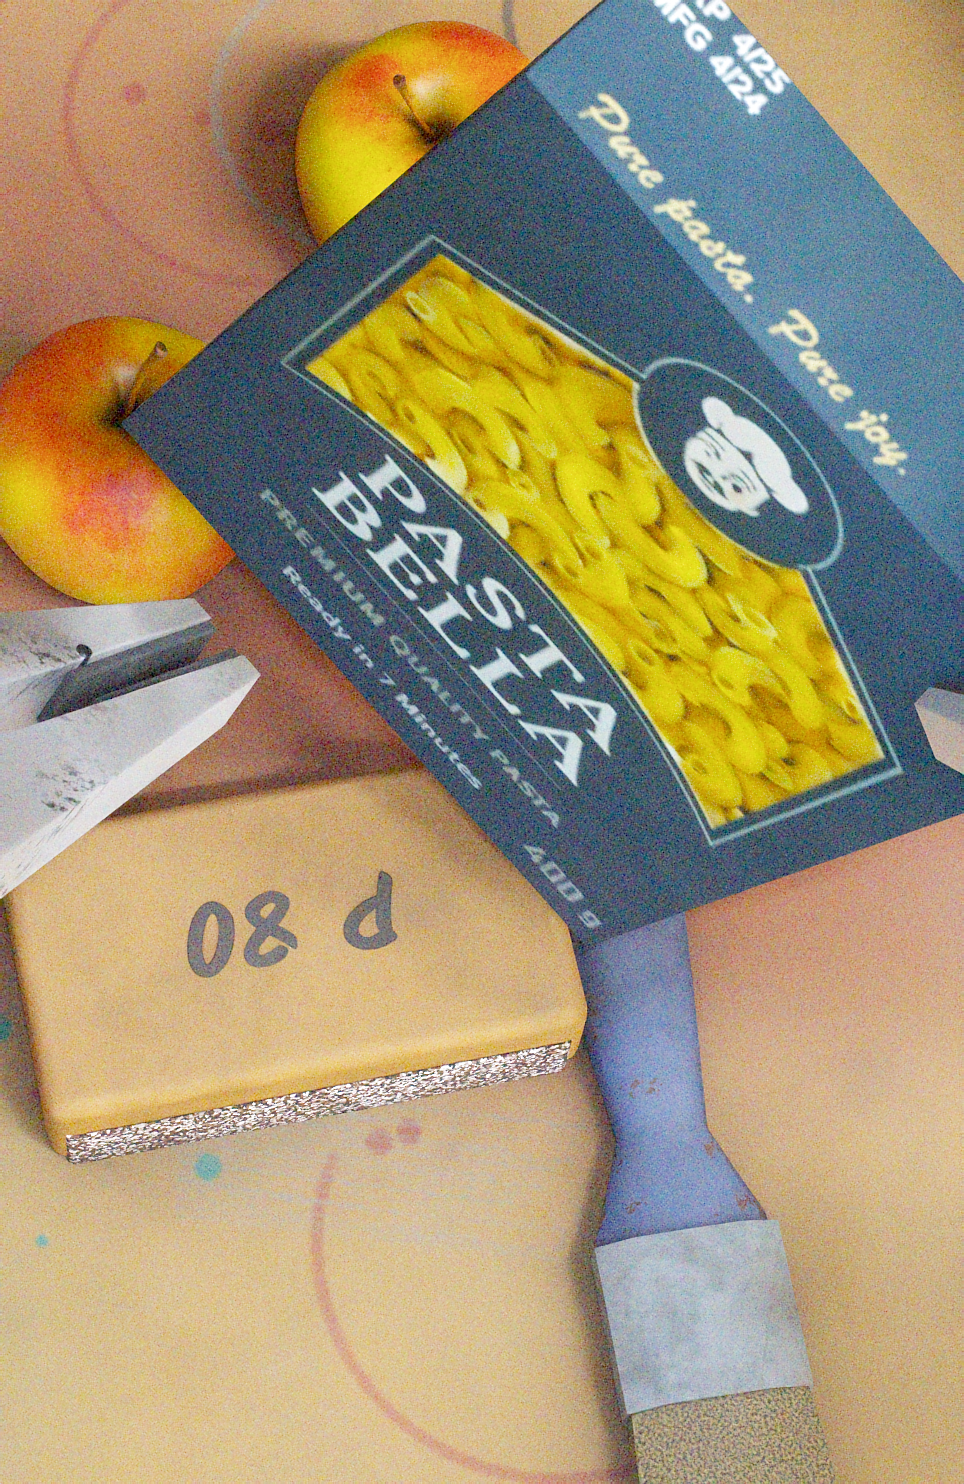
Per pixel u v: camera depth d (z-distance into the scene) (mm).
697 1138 779
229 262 867
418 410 650
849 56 900
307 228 872
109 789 536
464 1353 770
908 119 894
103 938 769
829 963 809
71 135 878
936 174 889
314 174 829
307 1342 769
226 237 869
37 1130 783
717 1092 796
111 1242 774
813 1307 779
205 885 775
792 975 807
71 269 864
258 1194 780
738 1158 790
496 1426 765
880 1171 791
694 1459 748
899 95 897
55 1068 758
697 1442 750
